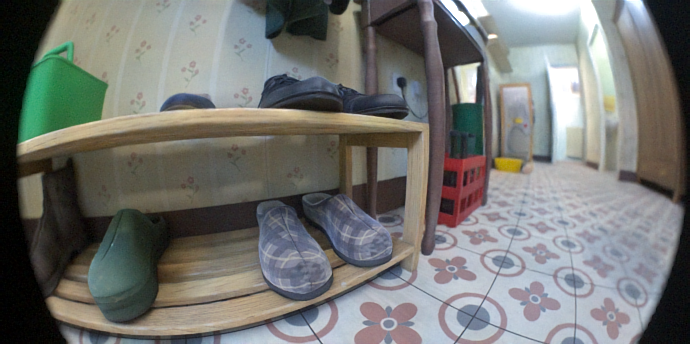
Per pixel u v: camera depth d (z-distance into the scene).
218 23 0.301
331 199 0.371
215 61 0.322
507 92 1.669
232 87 0.359
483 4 1.784
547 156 2.526
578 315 0.083
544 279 0.209
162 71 0.245
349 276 0.253
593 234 0.243
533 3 1.234
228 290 0.190
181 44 0.259
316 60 0.476
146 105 0.235
